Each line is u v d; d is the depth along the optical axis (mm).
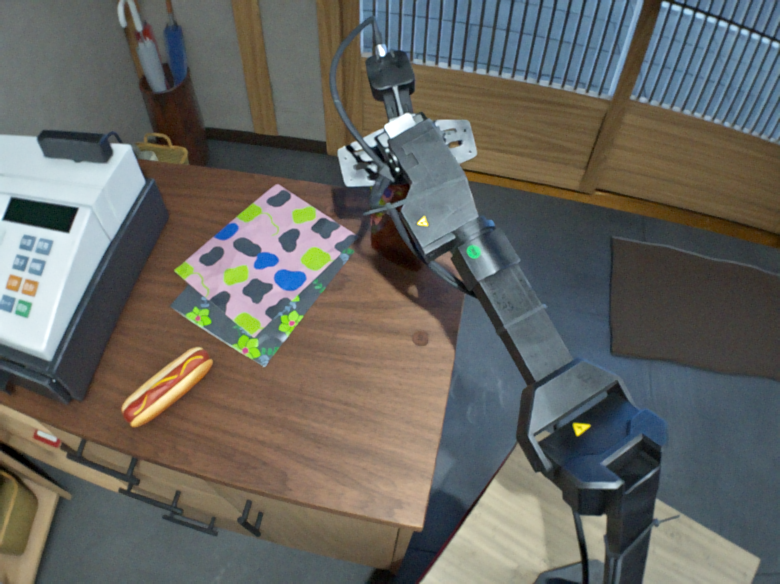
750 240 2126
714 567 690
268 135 2271
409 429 739
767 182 1953
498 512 755
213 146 2329
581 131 1982
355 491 691
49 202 709
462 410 1719
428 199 496
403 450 723
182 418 736
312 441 726
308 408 751
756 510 1503
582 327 1885
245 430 731
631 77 1725
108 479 1456
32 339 646
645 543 452
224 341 801
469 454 1642
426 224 492
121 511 1497
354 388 769
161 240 900
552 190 2221
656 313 1911
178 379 738
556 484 441
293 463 709
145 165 996
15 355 665
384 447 724
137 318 819
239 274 864
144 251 856
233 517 1116
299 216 929
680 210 2192
